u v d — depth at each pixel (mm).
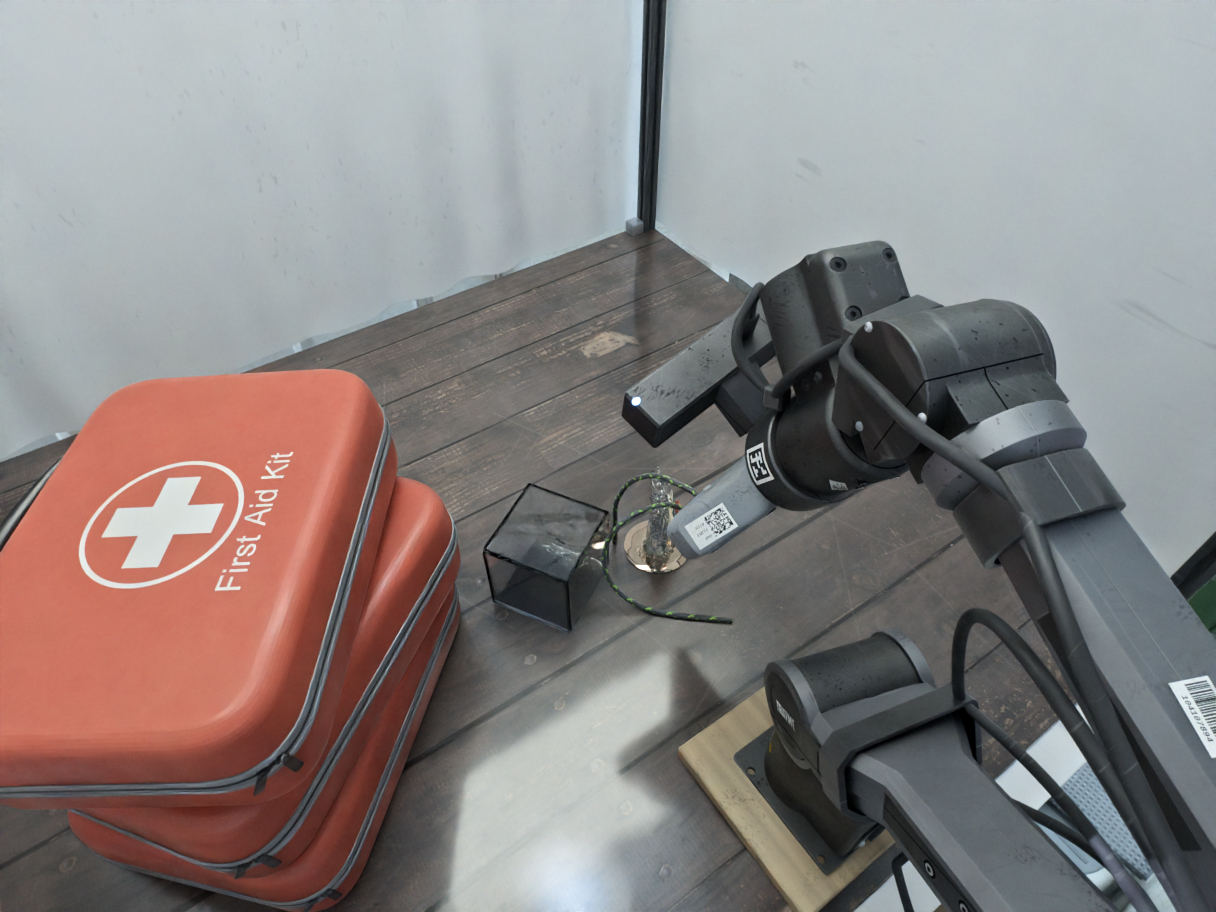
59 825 534
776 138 827
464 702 595
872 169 745
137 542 398
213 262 778
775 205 869
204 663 347
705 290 969
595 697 598
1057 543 247
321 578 391
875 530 709
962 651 363
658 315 933
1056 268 624
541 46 840
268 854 406
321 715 381
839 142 755
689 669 614
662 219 1073
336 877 466
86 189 676
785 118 802
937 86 649
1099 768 222
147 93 657
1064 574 242
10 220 659
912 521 716
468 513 723
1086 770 1213
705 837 528
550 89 878
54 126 635
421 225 890
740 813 526
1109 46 528
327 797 442
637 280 984
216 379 485
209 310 805
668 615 644
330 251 844
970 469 256
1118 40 522
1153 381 600
